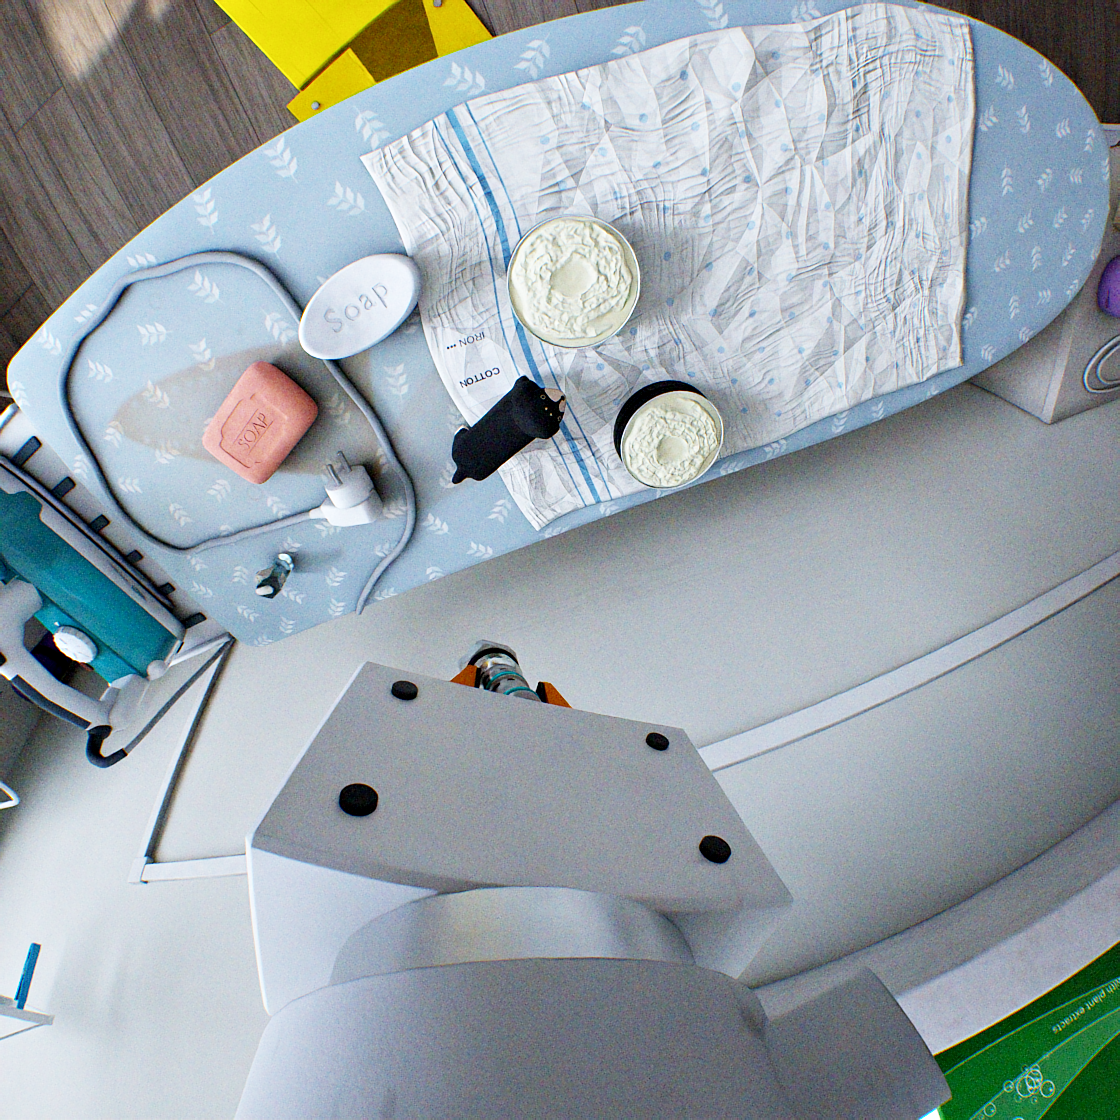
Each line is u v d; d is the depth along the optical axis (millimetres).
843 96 214
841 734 342
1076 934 66
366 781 68
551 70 201
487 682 170
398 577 437
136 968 328
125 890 411
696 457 369
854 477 554
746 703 393
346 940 55
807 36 188
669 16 183
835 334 340
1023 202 264
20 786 664
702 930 64
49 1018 243
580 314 281
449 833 64
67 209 624
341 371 301
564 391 346
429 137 216
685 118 227
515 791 79
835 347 349
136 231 724
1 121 419
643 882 65
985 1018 64
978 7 563
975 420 556
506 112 213
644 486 414
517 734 98
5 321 713
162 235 211
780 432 398
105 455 292
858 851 276
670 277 299
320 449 339
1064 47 581
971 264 305
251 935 346
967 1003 68
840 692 368
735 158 246
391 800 66
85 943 357
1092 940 63
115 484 311
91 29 390
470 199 246
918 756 305
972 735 297
